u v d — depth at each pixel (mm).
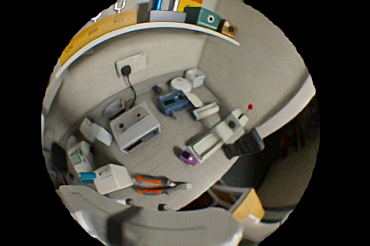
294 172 372
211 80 490
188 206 907
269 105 259
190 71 478
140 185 260
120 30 55
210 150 326
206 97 485
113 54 191
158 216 57
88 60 127
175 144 348
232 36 174
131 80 353
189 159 297
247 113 390
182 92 409
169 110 366
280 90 177
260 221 341
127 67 243
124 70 243
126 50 214
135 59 252
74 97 171
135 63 267
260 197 741
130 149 281
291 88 118
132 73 325
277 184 610
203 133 385
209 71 463
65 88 100
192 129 386
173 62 403
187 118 406
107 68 221
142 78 384
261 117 322
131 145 266
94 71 184
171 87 454
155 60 338
